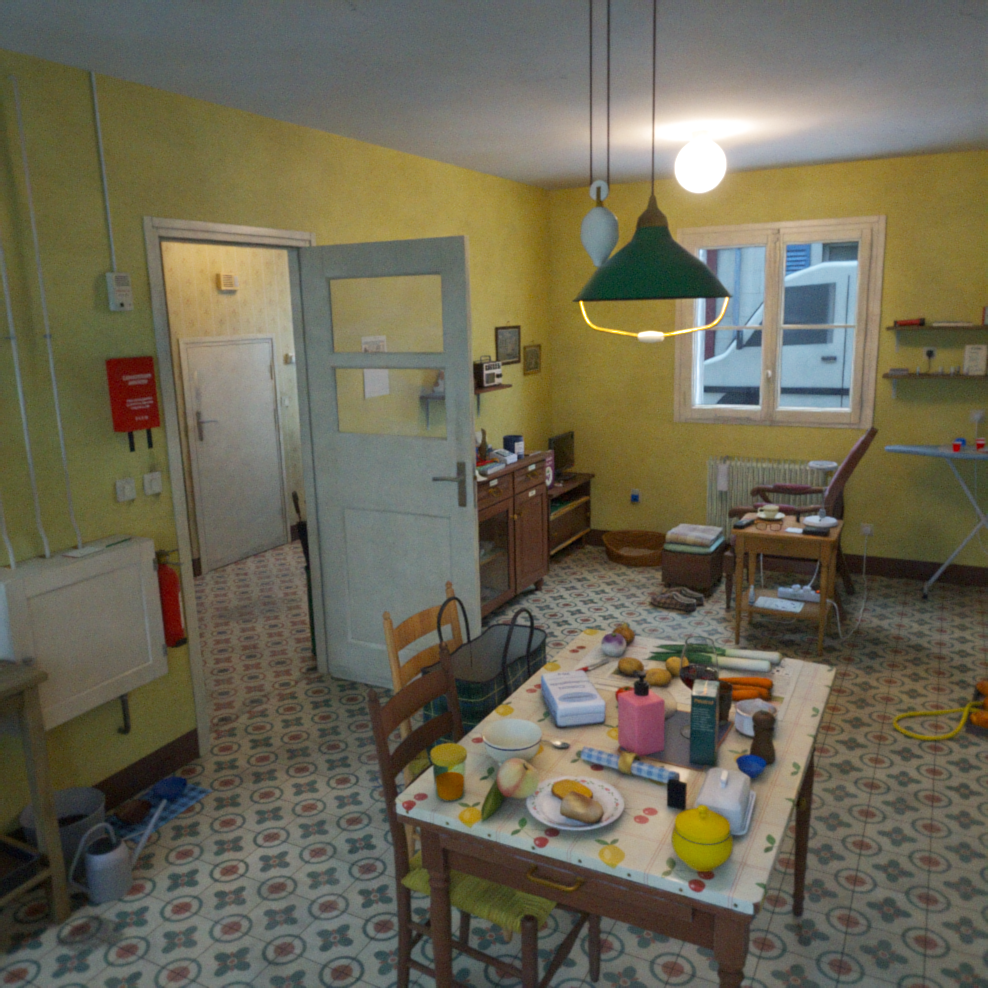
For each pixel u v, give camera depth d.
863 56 2.948
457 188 5.002
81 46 2.613
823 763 3.362
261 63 2.842
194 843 2.959
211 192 3.375
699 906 1.529
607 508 6.391
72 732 3.003
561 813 1.712
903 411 5.352
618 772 1.905
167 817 3.111
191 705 3.482
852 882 2.671
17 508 2.763
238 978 2.350
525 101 3.463
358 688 4.144
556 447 6.027
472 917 2.562
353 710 3.916
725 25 2.579
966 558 5.353
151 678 3.060
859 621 4.814
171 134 3.185
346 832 2.998
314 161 3.892
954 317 5.126
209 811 3.147
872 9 2.471
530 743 1.982
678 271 1.772
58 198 2.808
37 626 2.662
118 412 3.028
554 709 2.131
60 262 2.831
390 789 2.021
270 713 3.909
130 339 3.094
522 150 4.540
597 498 6.412
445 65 2.923
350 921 2.559
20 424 2.750
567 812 1.702
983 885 2.641
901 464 5.417
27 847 2.629
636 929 2.495
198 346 5.846
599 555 6.245
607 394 6.215
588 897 1.718
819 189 5.322
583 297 1.845
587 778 1.845
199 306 5.828
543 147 4.471
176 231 3.239
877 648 4.452
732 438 5.868
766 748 1.913
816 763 3.363
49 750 2.929
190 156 3.271
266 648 4.671
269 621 5.081
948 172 4.996
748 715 2.026
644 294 1.750
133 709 3.228
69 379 2.892
